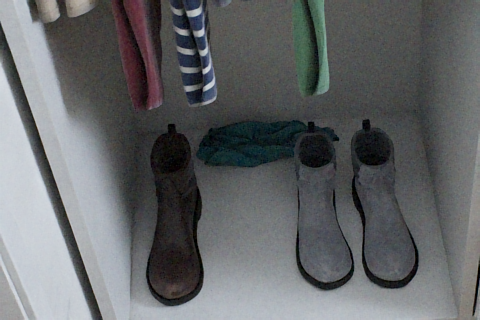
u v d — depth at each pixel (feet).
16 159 4.717
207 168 7.251
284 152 7.128
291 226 6.845
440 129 6.366
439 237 6.677
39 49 4.696
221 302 6.498
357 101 7.353
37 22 4.701
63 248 5.507
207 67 4.811
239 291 6.540
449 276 6.472
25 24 4.477
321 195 6.551
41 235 5.059
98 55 6.179
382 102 7.368
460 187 5.784
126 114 7.058
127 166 6.915
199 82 4.935
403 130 7.321
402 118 7.398
